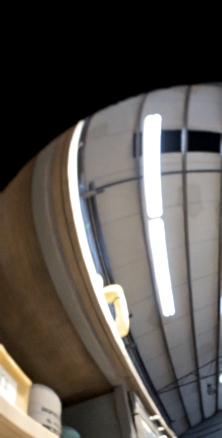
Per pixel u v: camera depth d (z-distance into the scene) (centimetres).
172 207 373.2
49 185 14.4
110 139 141.9
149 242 410.0
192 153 276.2
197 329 739.9
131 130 147.6
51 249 24.9
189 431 1338.3
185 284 570.9
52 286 33.5
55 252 26.0
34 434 12.7
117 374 61.8
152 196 134.2
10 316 29.6
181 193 356.7
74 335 46.6
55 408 26.0
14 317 30.7
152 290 514.6
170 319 626.2
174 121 171.0
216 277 624.7
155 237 167.1
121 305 85.7
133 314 523.6
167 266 489.8
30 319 34.8
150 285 499.5
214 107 153.5
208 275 597.1
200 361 891.0
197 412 1242.2
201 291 626.3
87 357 54.3
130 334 374.0
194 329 708.2
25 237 20.2
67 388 58.5
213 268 589.8
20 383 14.9
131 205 312.9
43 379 49.8
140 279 466.6
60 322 41.4
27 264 25.2
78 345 49.6
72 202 22.2
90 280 38.2
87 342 46.4
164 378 808.2
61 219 23.7
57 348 46.0
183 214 405.4
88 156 150.1
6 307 27.1
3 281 22.3
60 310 39.1
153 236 166.2
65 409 58.7
